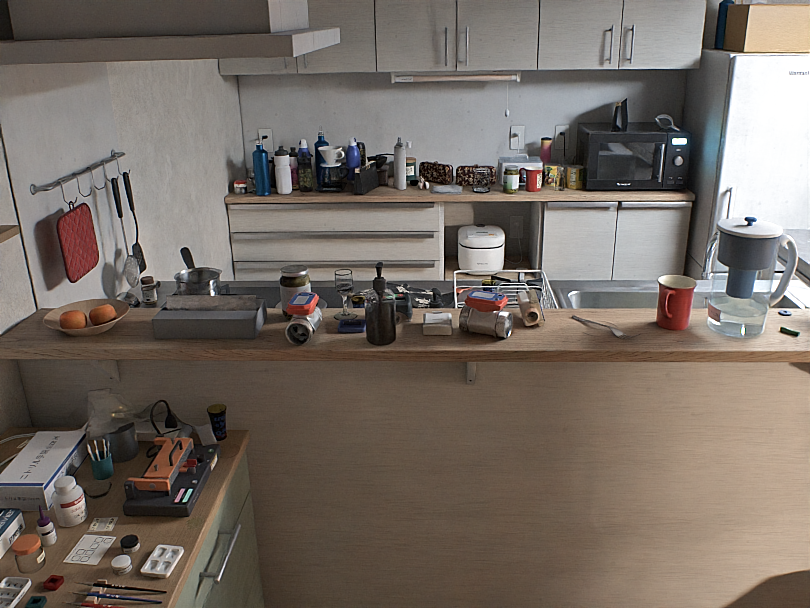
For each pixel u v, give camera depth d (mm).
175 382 1823
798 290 2359
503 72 3508
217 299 1772
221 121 3536
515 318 1804
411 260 3676
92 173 2110
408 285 2451
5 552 1365
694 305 2379
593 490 1880
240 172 3873
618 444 1828
